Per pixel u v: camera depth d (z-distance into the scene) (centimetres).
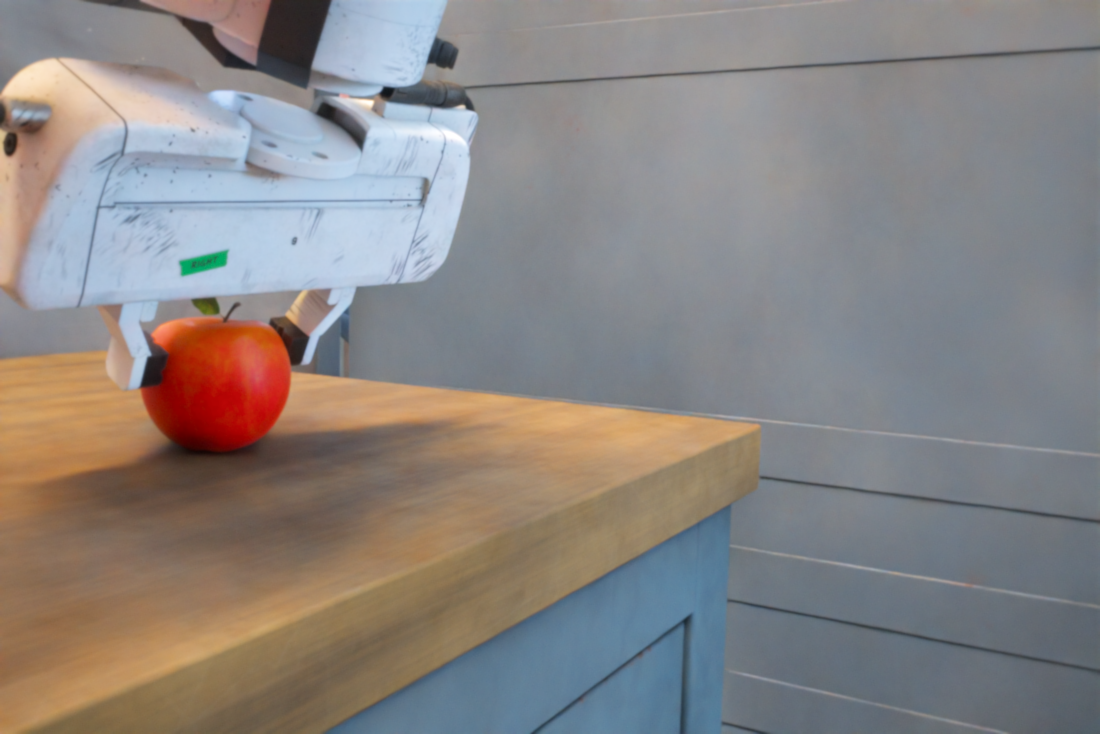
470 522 33.5
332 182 40.6
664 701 48.4
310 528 32.4
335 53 34.0
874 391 84.0
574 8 93.5
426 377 105.4
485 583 32.0
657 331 92.6
